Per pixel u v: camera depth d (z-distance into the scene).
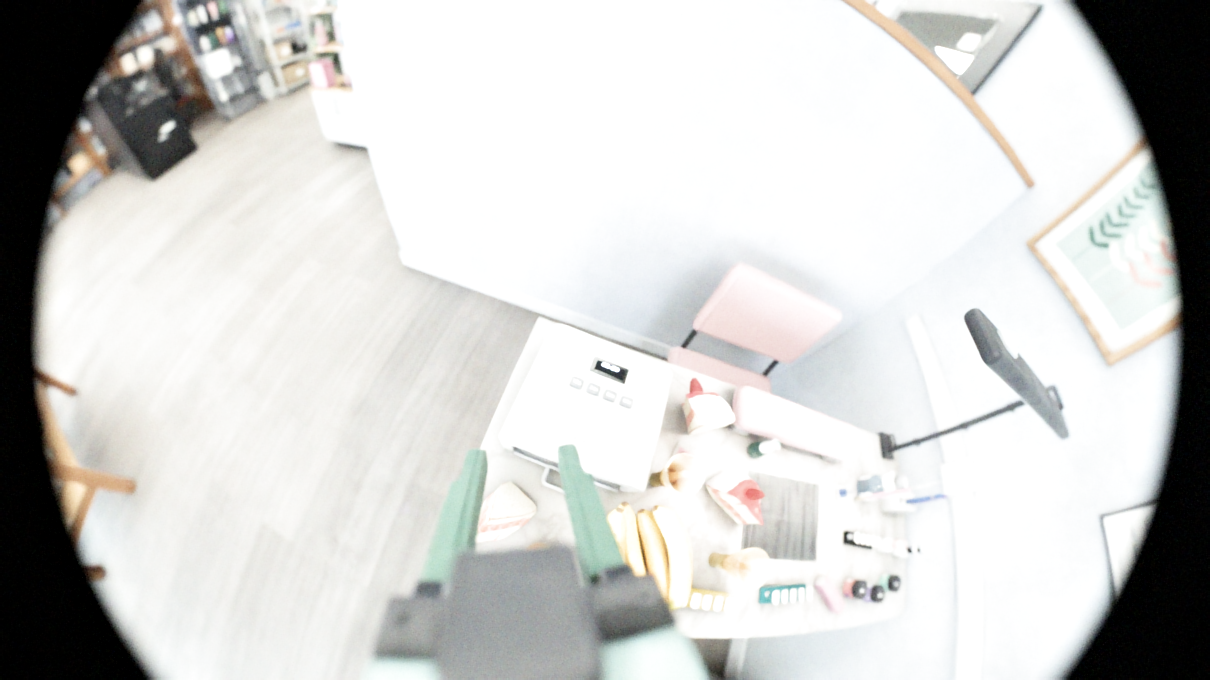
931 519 0.490
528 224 1.063
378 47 0.561
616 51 0.545
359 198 1.603
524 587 0.052
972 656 0.211
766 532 0.478
